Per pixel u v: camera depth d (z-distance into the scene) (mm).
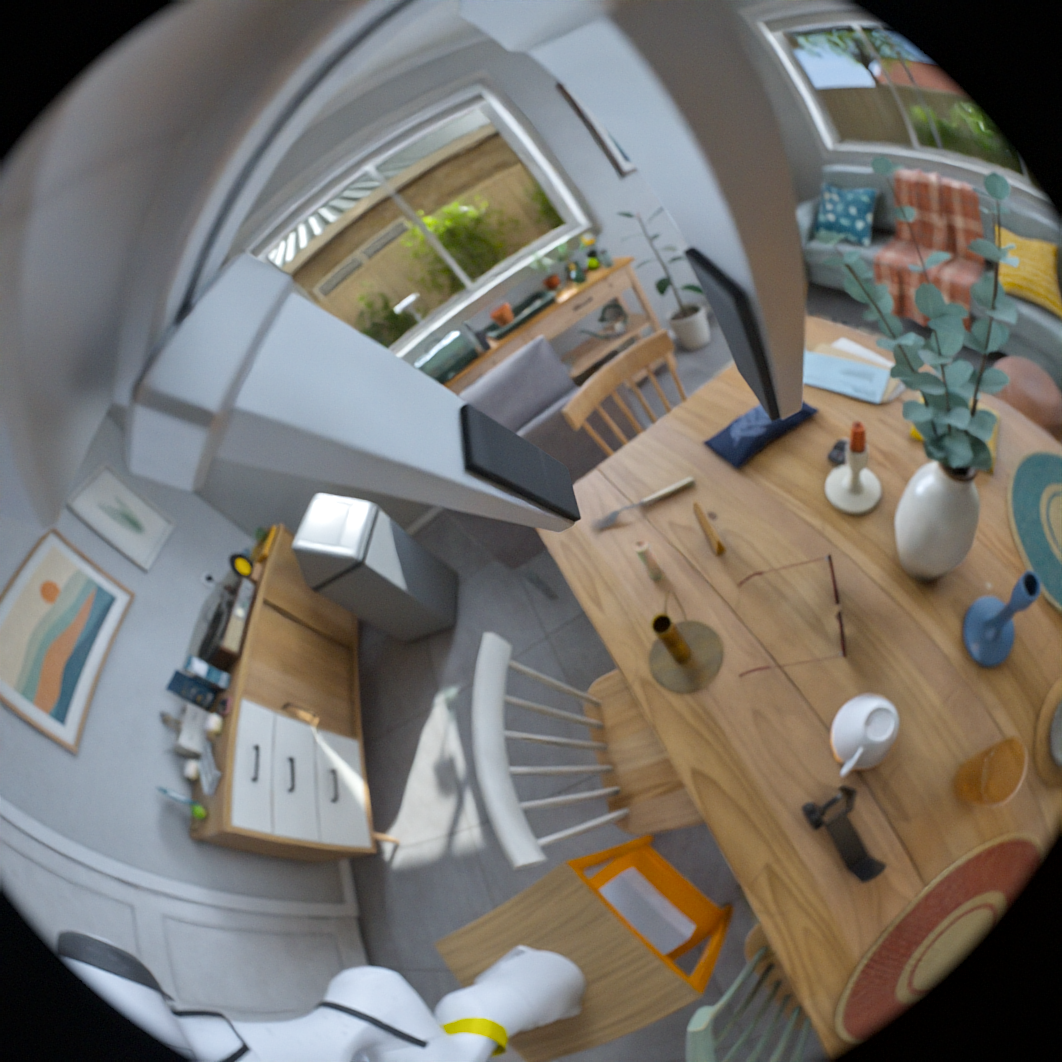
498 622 1719
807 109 824
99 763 615
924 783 176
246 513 2165
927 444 206
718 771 353
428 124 1222
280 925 718
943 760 172
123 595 1141
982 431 131
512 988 252
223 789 794
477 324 1974
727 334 53
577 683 1321
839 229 1169
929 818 143
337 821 1053
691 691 438
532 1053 177
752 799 307
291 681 1411
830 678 334
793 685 362
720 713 398
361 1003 145
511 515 72
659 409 1964
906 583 320
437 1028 141
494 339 1852
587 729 1186
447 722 1520
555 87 1151
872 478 413
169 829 697
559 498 78
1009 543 208
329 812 1059
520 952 373
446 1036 132
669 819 546
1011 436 235
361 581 1564
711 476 620
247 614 1411
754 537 509
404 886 1062
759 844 265
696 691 434
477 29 751
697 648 467
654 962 279
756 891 226
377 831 1306
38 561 735
